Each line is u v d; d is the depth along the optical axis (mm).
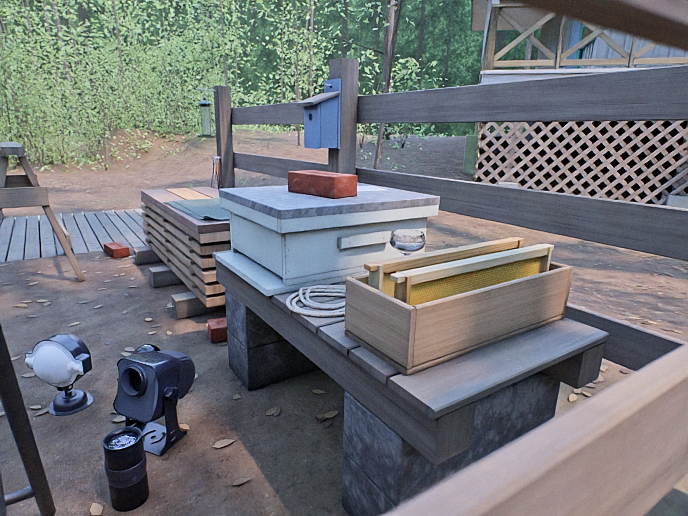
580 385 967
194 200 2490
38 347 1308
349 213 1211
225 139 3331
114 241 3413
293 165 2619
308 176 1346
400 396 782
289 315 1123
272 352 1494
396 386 771
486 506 196
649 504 336
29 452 810
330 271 1254
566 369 976
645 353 1153
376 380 837
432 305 783
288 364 1544
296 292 1195
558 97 1250
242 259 1423
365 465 914
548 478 223
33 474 855
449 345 838
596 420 254
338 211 1188
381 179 1955
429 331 795
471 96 1495
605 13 165
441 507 192
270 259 1243
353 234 1266
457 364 837
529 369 829
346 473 988
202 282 1969
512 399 978
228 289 1506
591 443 243
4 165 2178
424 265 946
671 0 177
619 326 1198
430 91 1645
